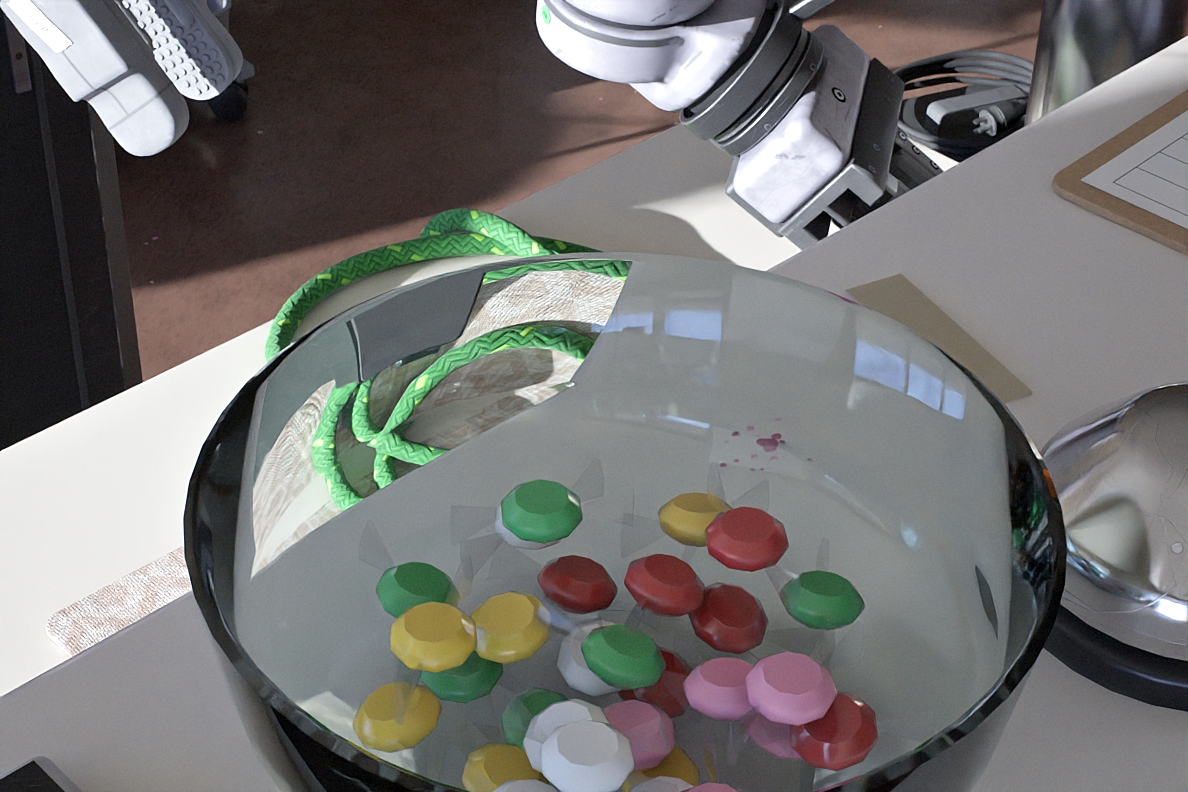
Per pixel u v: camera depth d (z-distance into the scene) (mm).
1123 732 475
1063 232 637
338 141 2733
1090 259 626
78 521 968
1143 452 480
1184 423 483
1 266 1573
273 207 2605
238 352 1073
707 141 1249
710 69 921
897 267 620
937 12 3057
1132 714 479
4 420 1646
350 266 1116
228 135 2739
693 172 1221
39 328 1619
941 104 2176
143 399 1041
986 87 2266
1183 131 680
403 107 2806
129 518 971
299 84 2848
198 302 2442
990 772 464
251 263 2507
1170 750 471
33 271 1590
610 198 1197
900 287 610
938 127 2170
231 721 471
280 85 2845
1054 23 1001
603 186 1207
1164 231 633
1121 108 698
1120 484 480
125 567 944
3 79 1496
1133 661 480
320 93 2830
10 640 906
